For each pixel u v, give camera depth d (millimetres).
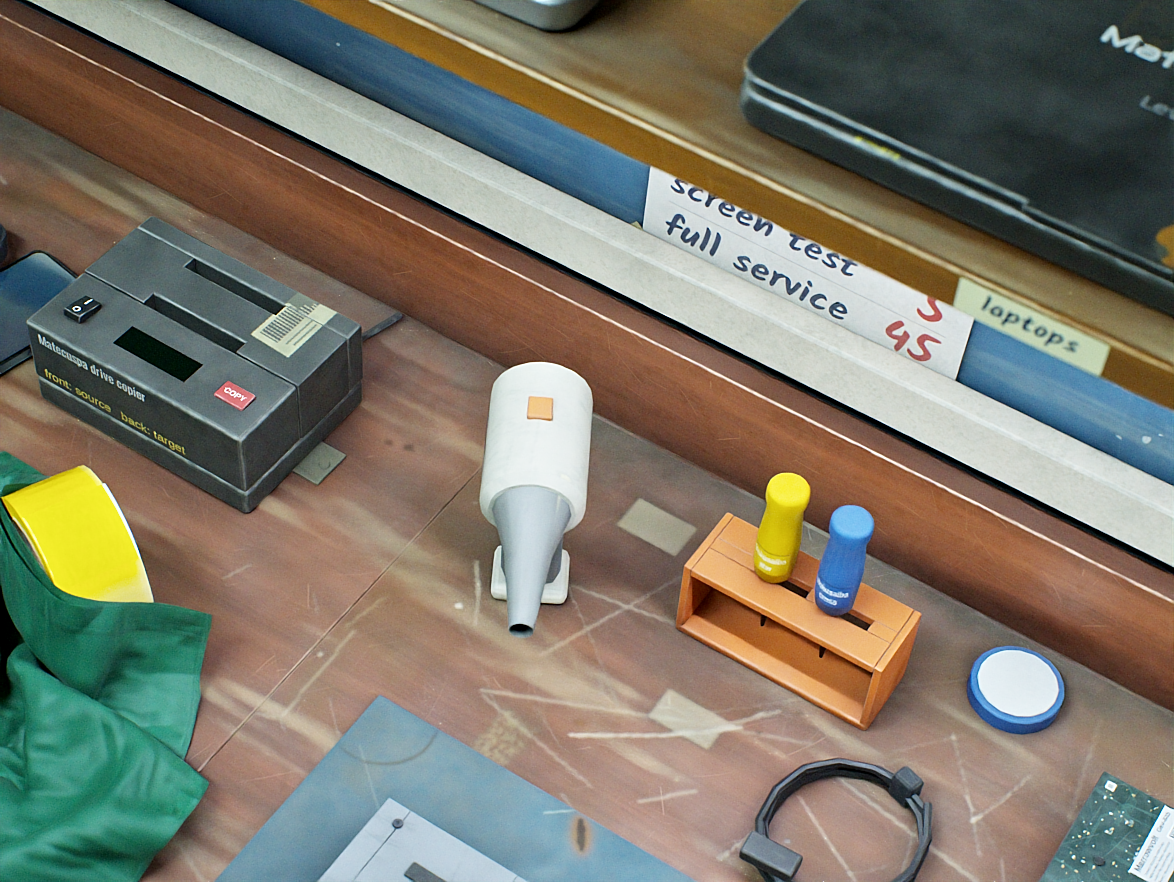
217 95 1447
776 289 1257
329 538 1318
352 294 1456
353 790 1200
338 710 1236
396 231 1391
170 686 1228
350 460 1360
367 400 1394
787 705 1257
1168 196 788
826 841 1198
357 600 1289
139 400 1307
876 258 814
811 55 830
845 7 851
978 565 1281
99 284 1348
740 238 1247
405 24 878
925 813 1193
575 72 857
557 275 1351
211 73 1394
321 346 1324
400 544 1318
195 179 1481
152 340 1319
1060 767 1239
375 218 1395
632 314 1333
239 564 1301
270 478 1327
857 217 810
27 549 1188
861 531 1164
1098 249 780
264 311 1341
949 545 1285
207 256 1370
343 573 1301
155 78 1453
